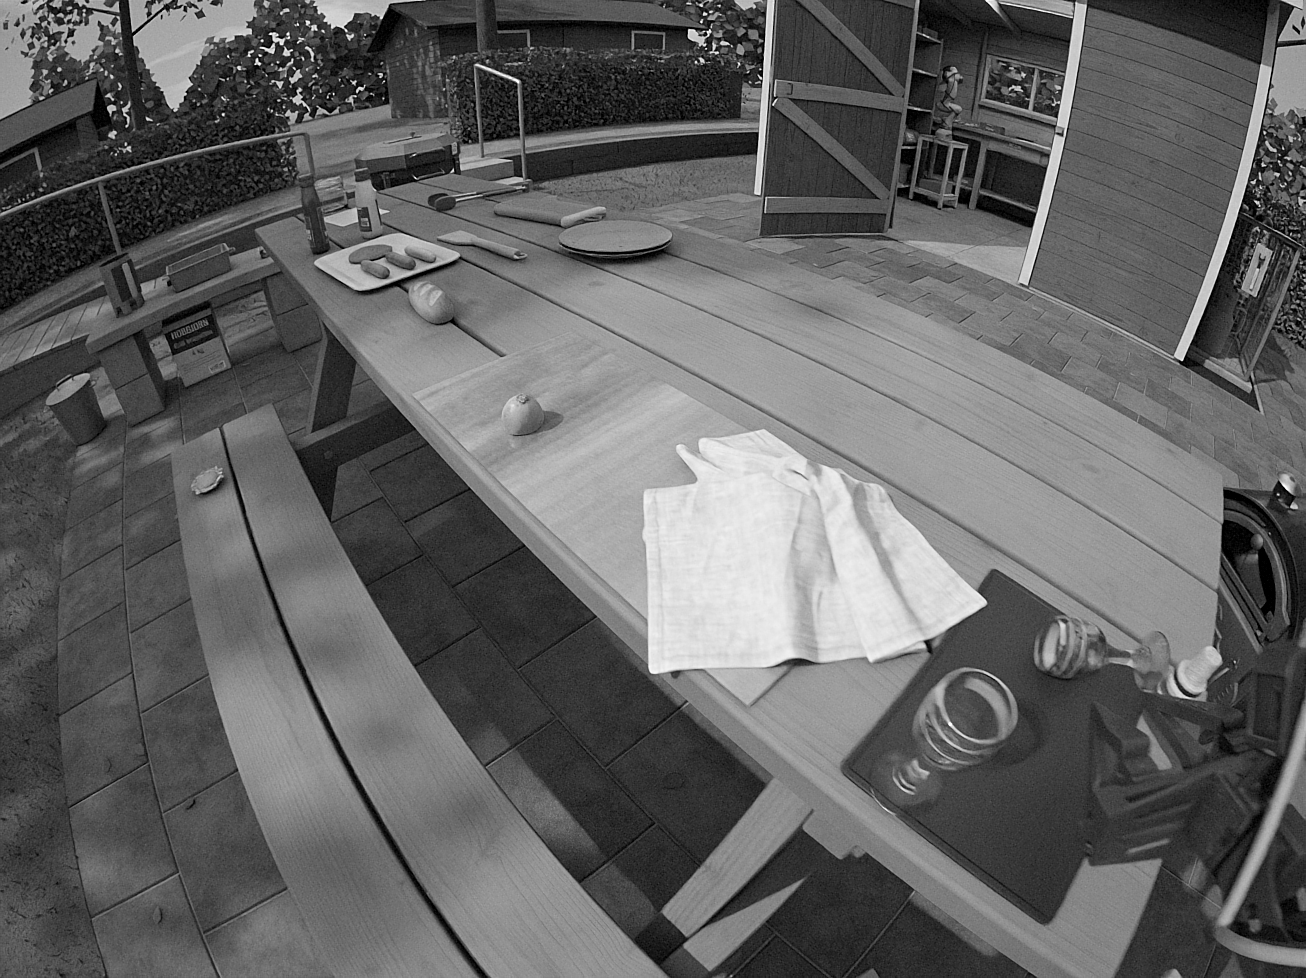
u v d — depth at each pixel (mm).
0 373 1947
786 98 3008
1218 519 494
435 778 581
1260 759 137
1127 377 2388
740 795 980
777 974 713
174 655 1116
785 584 401
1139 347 2735
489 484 529
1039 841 264
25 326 2476
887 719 345
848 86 3074
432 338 765
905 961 704
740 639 396
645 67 6801
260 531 872
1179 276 2407
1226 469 1794
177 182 3880
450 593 1344
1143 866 234
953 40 4748
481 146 4737
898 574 441
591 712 1118
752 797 976
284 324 2272
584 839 910
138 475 1658
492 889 487
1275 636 662
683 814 952
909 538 473
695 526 463
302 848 489
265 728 599
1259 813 132
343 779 564
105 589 1240
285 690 647
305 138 2808
